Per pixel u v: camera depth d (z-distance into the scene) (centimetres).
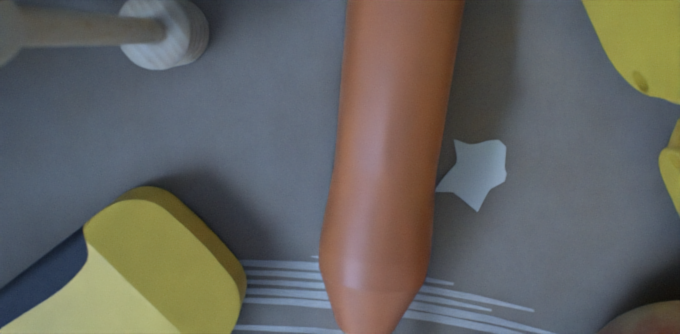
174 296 17.6
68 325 17.4
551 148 19.1
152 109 18.6
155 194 18.3
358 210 15.8
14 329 17.4
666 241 19.9
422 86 15.1
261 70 18.4
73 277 17.1
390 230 15.6
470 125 18.9
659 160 18.0
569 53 18.4
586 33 18.3
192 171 19.1
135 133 18.8
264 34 18.1
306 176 19.2
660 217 19.7
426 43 14.9
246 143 18.9
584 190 19.4
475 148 19.0
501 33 18.2
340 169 16.1
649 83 16.0
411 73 14.9
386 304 16.2
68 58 18.2
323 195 19.3
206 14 17.9
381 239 15.6
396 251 15.8
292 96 18.6
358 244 15.8
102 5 17.8
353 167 15.8
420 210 16.0
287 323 20.4
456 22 15.4
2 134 18.7
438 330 20.5
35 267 17.1
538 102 18.7
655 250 20.0
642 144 19.1
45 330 17.4
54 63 18.2
